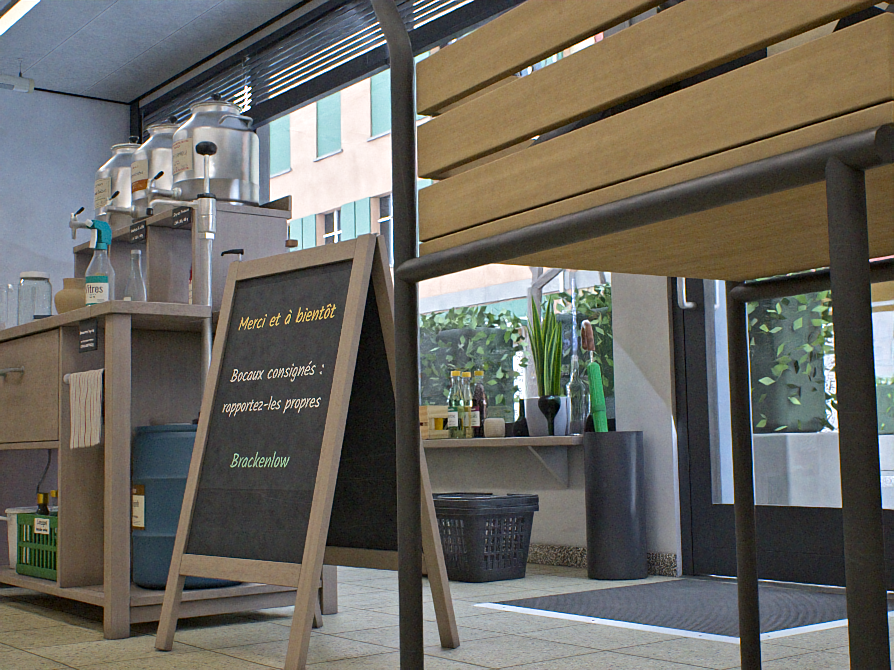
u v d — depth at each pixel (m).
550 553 4.289
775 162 0.727
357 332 2.439
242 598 2.994
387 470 2.613
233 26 6.125
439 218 1.090
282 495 2.460
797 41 0.903
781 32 0.748
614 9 0.887
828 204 0.692
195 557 2.604
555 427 4.185
